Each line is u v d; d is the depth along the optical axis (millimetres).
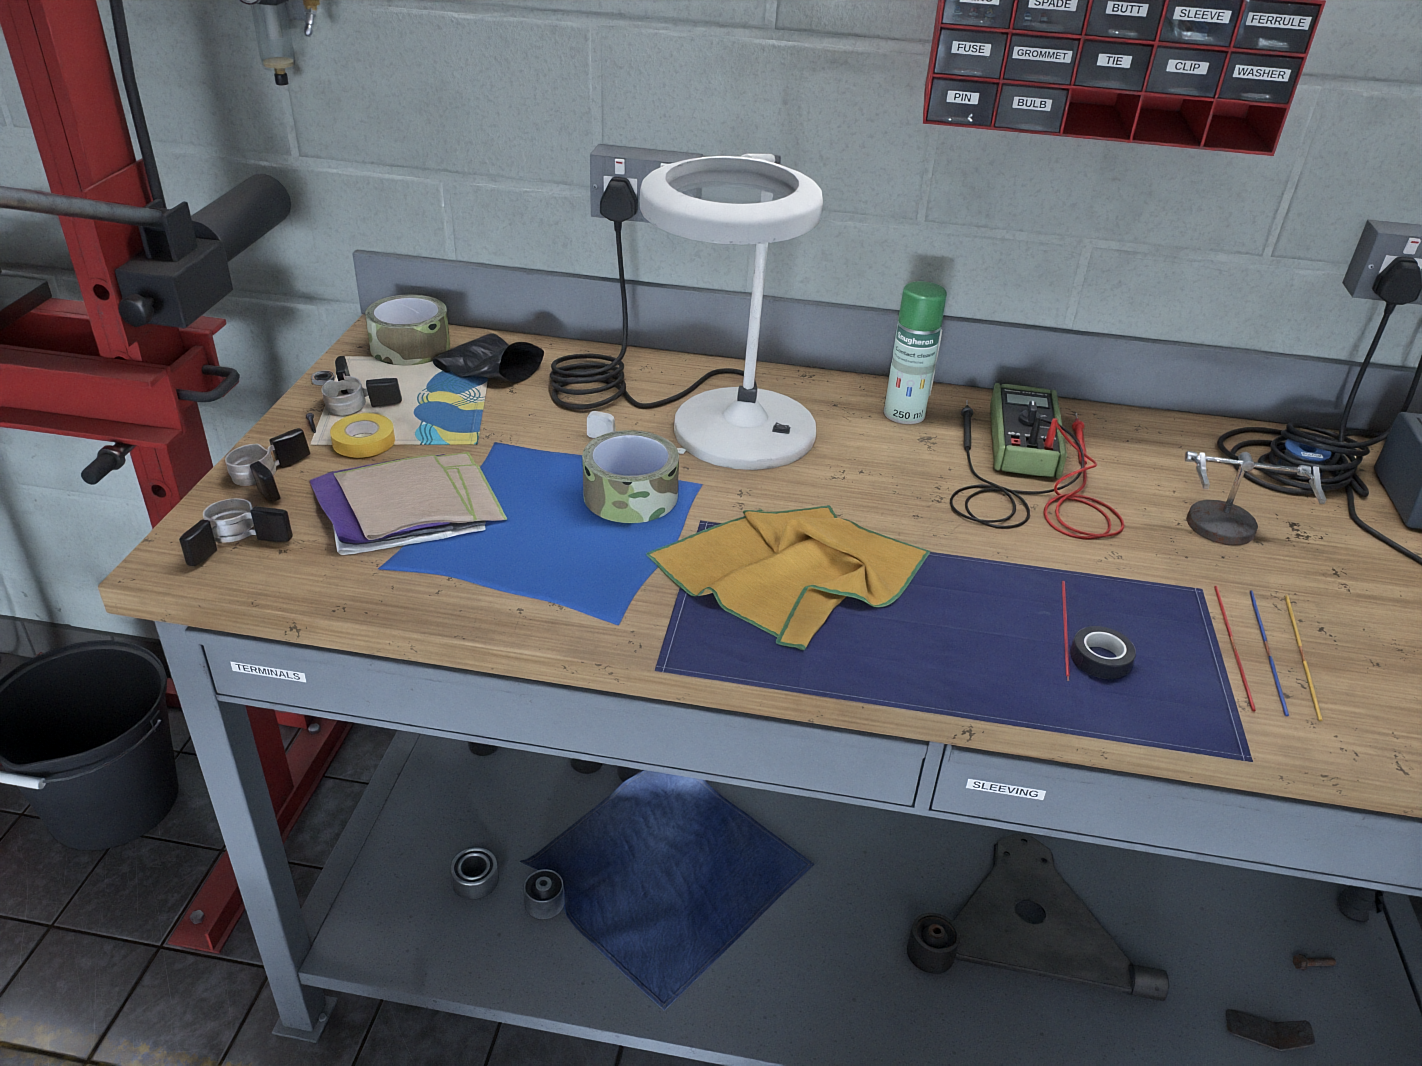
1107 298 1554
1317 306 1511
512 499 1368
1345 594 1286
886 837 1905
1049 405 1531
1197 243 1490
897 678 1141
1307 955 1755
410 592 1221
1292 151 1406
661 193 1019
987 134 1457
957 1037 1622
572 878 1811
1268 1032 1644
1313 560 1337
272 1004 1790
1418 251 1403
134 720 2136
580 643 1166
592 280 1654
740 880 1822
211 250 1442
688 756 1247
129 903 1926
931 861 1869
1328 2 1308
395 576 1242
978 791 1201
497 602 1213
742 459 1436
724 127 1510
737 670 1141
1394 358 1533
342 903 1759
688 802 1946
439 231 1669
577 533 1318
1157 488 1449
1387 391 1544
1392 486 1439
